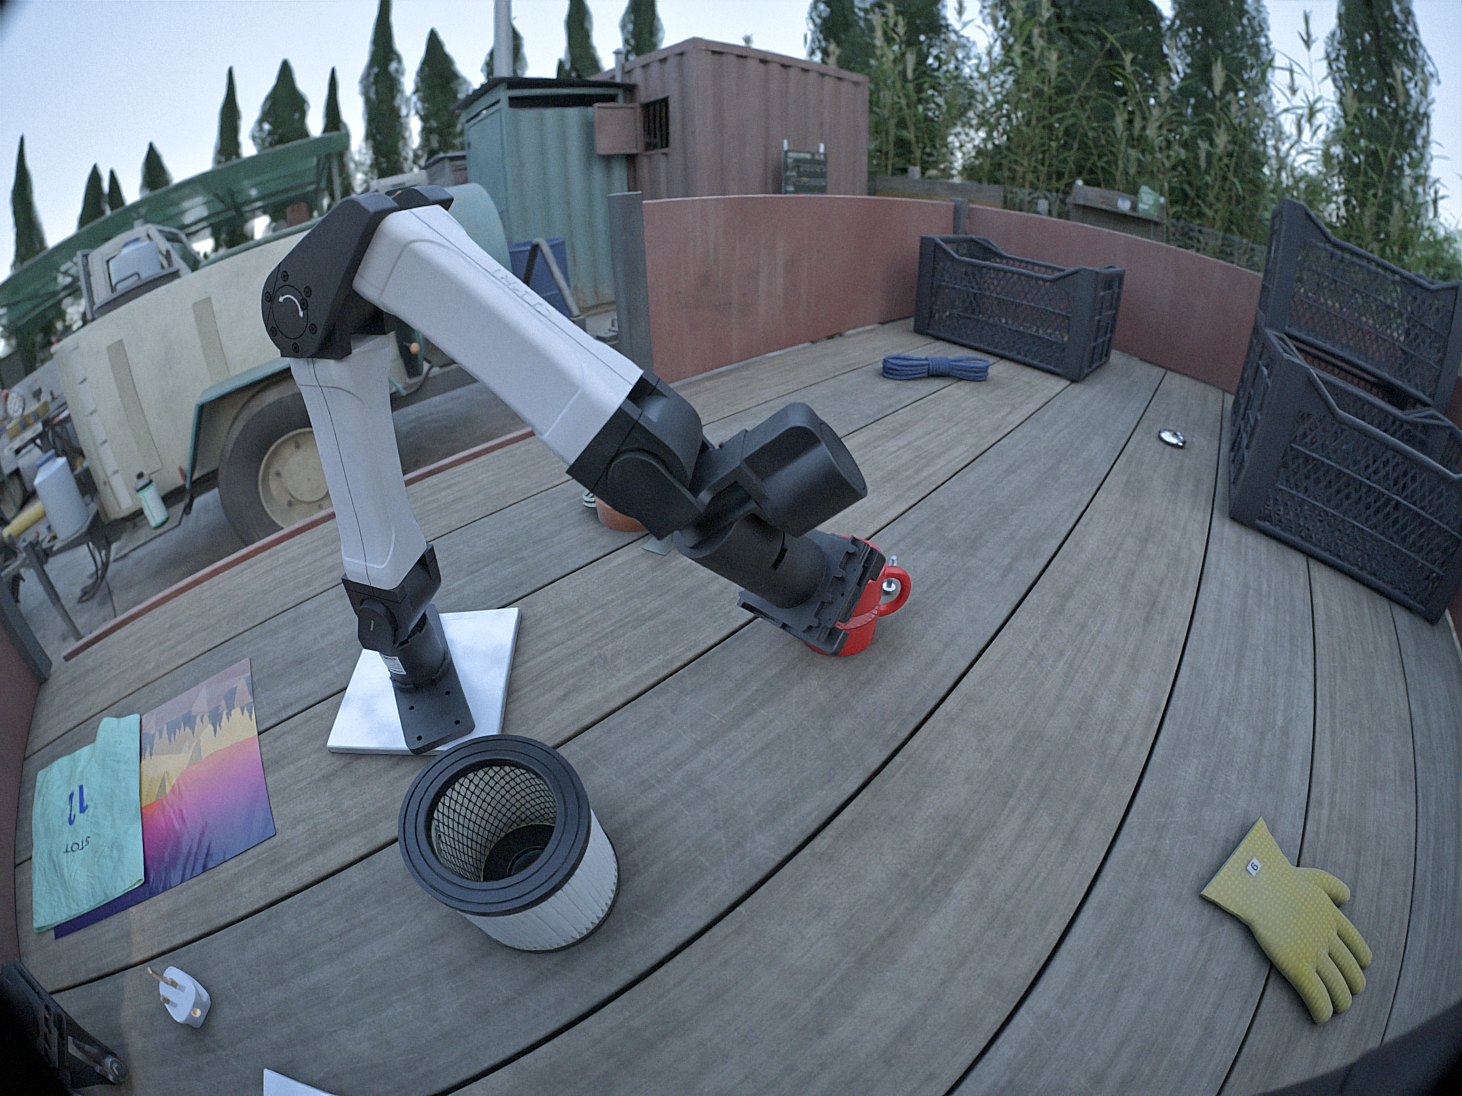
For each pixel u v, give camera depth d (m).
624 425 0.299
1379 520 0.664
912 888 0.333
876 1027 0.244
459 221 1.946
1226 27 3.208
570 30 12.510
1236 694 0.435
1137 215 3.504
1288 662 0.453
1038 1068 0.194
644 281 1.006
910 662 0.529
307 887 0.286
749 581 0.373
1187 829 0.325
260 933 0.230
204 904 0.225
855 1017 0.252
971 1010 0.245
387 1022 0.209
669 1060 0.227
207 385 1.310
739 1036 0.244
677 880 0.346
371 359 0.316
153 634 0.485
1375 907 0.165
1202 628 0.526
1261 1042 0.133
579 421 0.298
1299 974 0.157
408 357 2.247
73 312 6.578
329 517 0.801
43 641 1.060
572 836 0.276
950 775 0.415
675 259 1.066
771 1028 0.249
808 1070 0.221
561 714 0.476
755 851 0.367
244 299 1.315
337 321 0.268
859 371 1.268
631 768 0.430
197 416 1.190
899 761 0.432
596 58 13.501
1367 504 0.684
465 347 0.286
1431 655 0.373
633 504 0.318
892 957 0.288
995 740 0.441
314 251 0.231
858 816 0.390
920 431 0.986
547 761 0.320
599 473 0.316
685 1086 0.211
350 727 0.421
